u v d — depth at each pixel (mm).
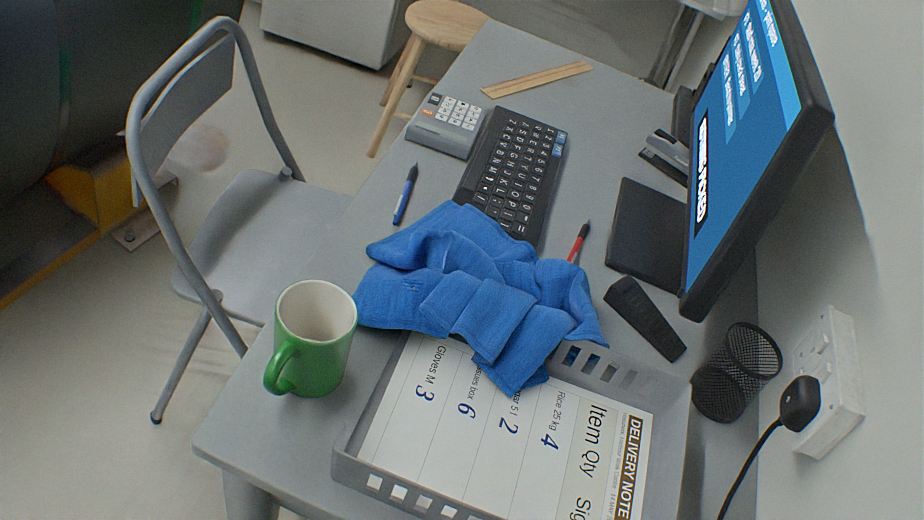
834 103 946
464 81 1207
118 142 1665
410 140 1042
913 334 557
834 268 781
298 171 1352
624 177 1105
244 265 1166
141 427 1369
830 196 863
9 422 1265
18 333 1419
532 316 750
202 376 1502
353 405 703
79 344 1456
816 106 588
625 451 741
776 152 641
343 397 707
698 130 1041
